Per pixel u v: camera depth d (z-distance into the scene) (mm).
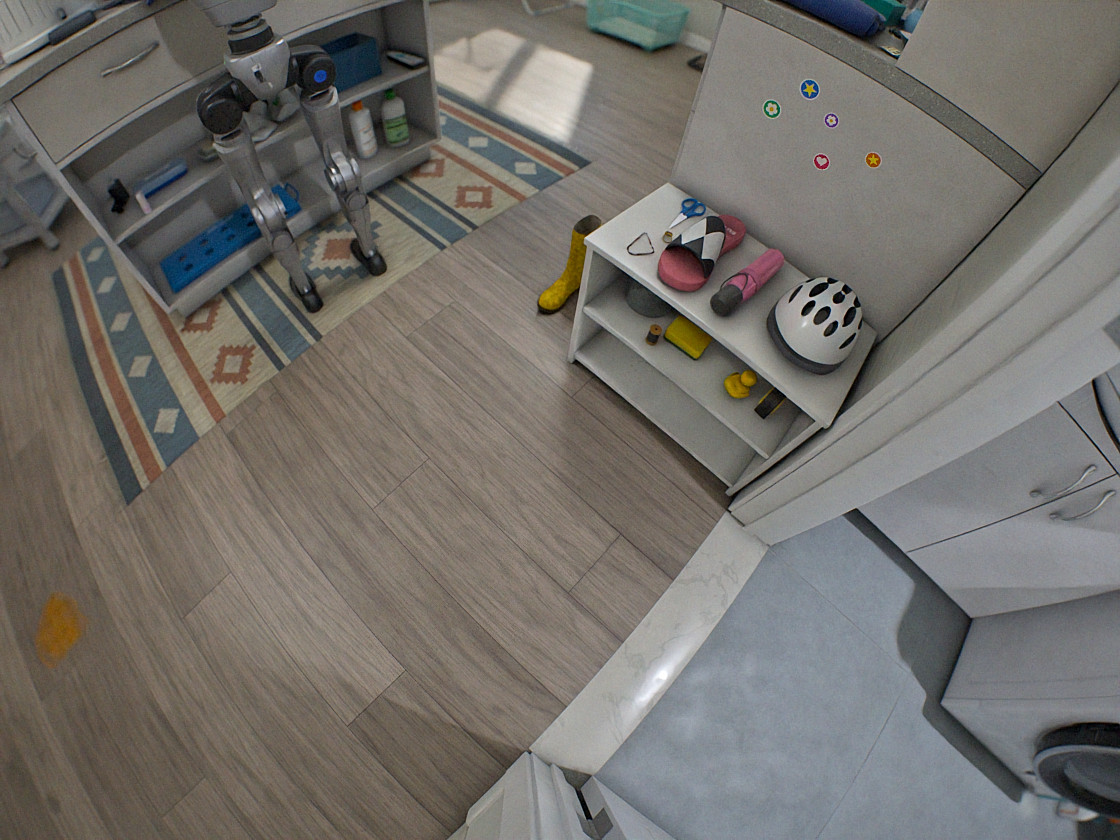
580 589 1034
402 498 1093
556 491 1133
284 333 1268
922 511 906
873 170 660
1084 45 284
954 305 565
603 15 2304
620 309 1076
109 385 1144
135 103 720
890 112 570
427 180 1609
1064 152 394
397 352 1270
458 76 2035
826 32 549
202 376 1186
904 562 1104
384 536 1050
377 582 1002
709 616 1018
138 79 688
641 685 943
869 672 970
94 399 1118
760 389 1012
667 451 1201
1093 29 260
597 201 1618
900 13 665
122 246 974
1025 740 689
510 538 1074
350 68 1163
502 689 925
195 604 922
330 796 780
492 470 1143
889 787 835
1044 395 392
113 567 924
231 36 624
